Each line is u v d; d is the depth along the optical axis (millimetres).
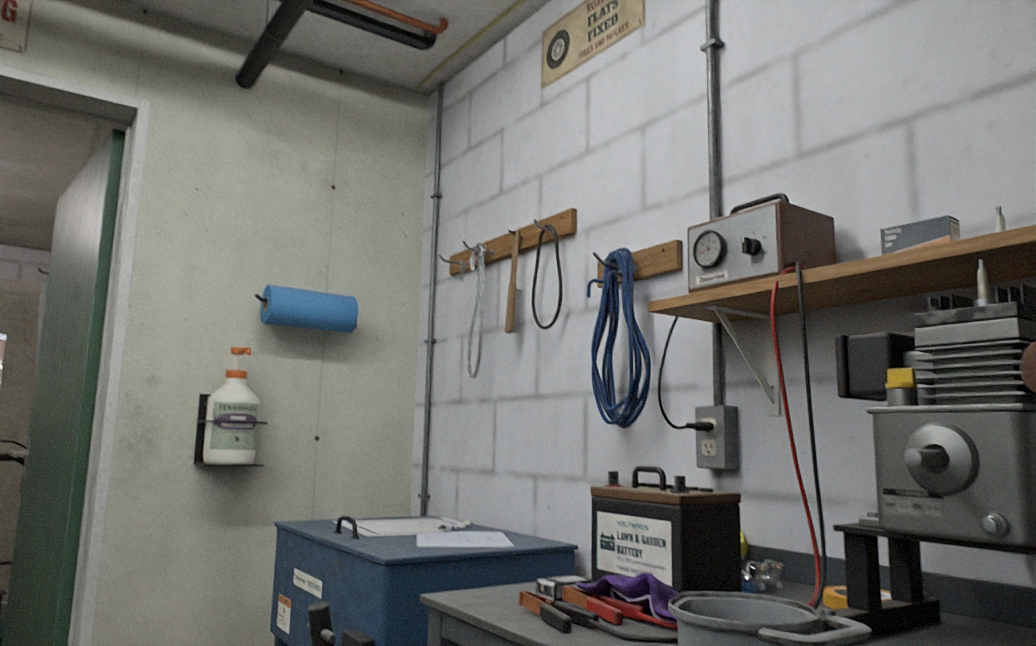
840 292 1148
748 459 1383
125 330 2068
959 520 796
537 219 2049
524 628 904
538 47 2142
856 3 1299
